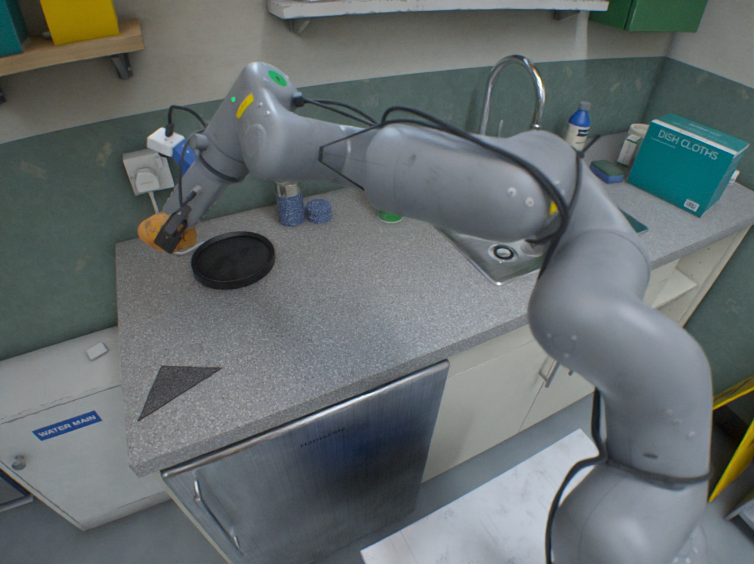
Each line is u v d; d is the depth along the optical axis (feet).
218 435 2.081
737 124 4.235
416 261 3.125
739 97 4.127
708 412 1.004
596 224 1.268
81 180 2.816
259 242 3.165
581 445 2.565
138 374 2.318
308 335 2.573
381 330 2.618
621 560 0.962
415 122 1.242
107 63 2.464
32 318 3.244
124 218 3.132
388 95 3.507
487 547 2.129
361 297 2.830
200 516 2.512
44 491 3.596
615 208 1.251
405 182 1.179
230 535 2.864
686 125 3.733
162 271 2.976
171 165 3.059
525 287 2.944
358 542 4.353
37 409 3.022
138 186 2.846
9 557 3.958
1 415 2.933
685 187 3.727
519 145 1.069
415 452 3.383
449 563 2.071
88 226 3.034
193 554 4.181
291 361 2.425
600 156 4.620
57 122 2.525
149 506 4.498
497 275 3.019
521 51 3.803
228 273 2.897
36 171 2.635
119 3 2.295
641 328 0.899
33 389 3.125
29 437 3.144
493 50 3.669
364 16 3.008
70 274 3.187
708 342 5.270
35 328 3.308
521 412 4.392
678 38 4.497
